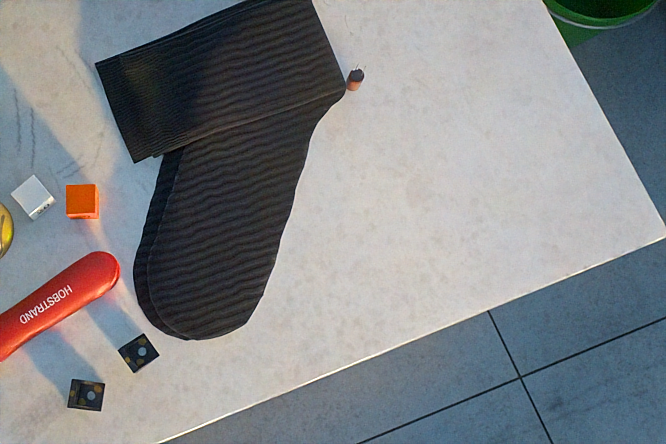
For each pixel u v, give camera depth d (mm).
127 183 611
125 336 586
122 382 579
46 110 627
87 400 573
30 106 628
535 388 1279
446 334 1303
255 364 577
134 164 614
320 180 605
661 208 1331
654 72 1382
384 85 619
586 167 598
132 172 613
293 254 593
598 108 607
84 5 645
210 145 603
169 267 586
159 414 573
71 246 602
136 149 611
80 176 614
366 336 578
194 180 599
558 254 585
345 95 618
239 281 581
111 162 615
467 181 599
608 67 1388
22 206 590
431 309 580
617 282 1309
